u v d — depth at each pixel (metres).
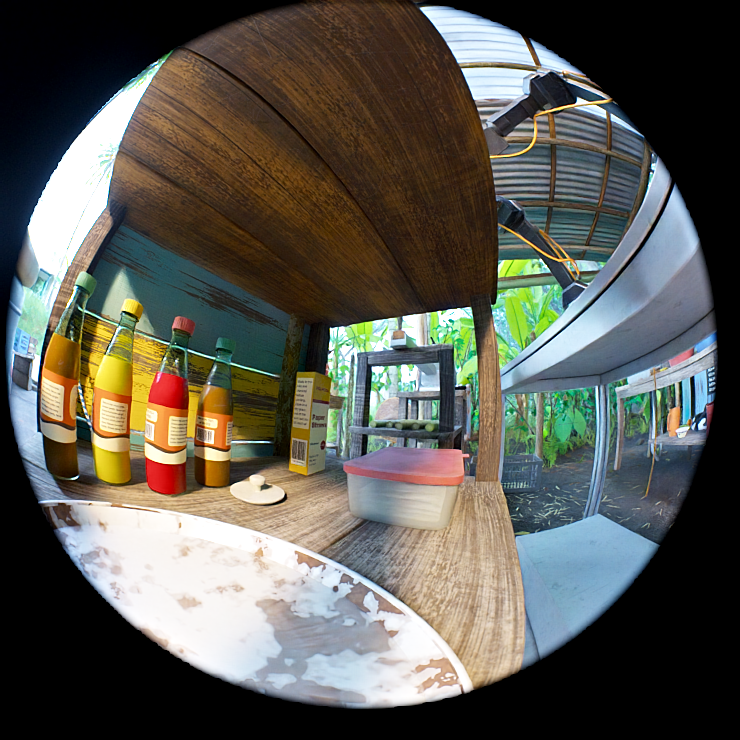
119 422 0.127
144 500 0.112
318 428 0.435
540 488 1.016
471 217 0.253
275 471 0.373
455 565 0.111
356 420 0.739
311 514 0.217
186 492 0.178
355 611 0.065
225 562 0.086
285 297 0.531
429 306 0.532
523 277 1.752
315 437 0.422
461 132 0.133
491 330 0.413
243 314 0.477
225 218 0.267
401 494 0.223
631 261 0.060
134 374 0.242
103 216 0.122
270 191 0.230
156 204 0.191
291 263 0.397
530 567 0.195
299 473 0.388
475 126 0.120
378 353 0.767
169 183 0.166
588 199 0.814
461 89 0.080
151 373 0.275
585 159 0.499
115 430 0.119
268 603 0.059
